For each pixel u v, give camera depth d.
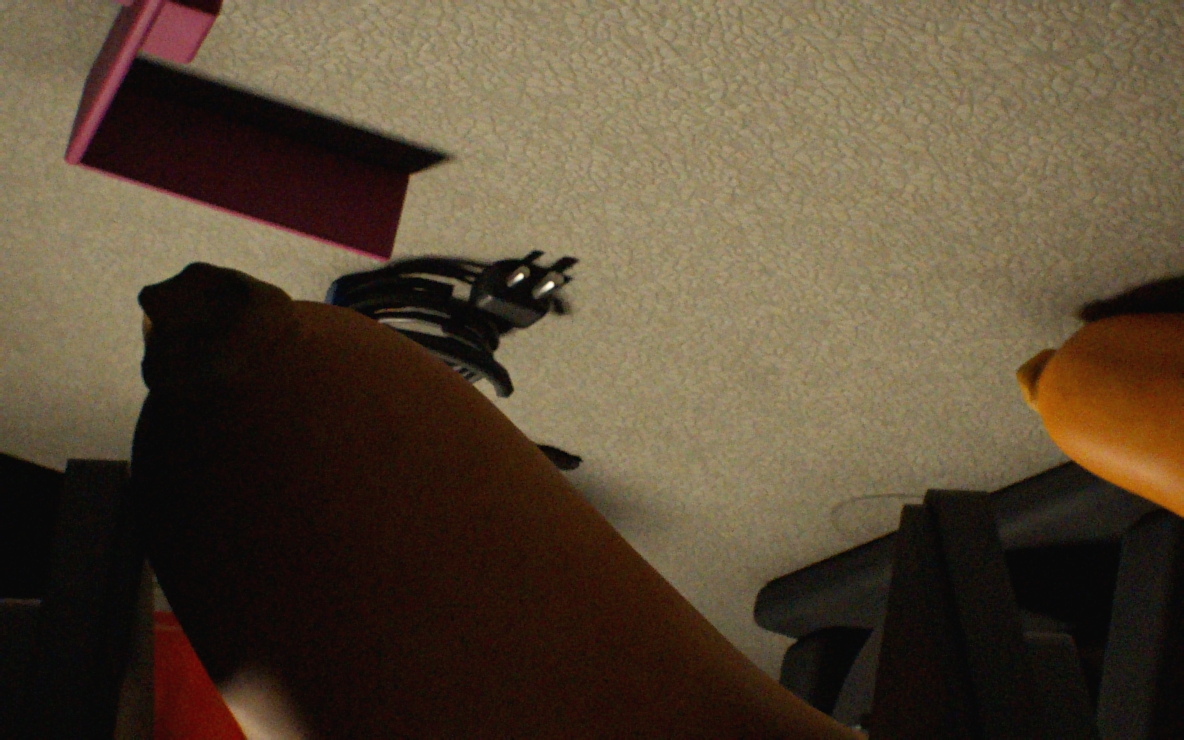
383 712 0.254
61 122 0.601
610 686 0.259
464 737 0.254
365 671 0.253
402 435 0.252
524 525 0.257
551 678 0.256
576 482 0.752
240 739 0.757
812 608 0.770
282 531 0.250
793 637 0.798
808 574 0.771
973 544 0.263
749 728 0.267
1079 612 0.725
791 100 0.524
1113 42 0.480
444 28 0.525
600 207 0.585
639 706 0.260
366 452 0.250
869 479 0.704
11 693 0.252
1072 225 0.548
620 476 0.740
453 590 0.252
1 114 0.603
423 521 0.251
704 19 0.502
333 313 0.260
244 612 0.253
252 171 0.578
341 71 0.551
